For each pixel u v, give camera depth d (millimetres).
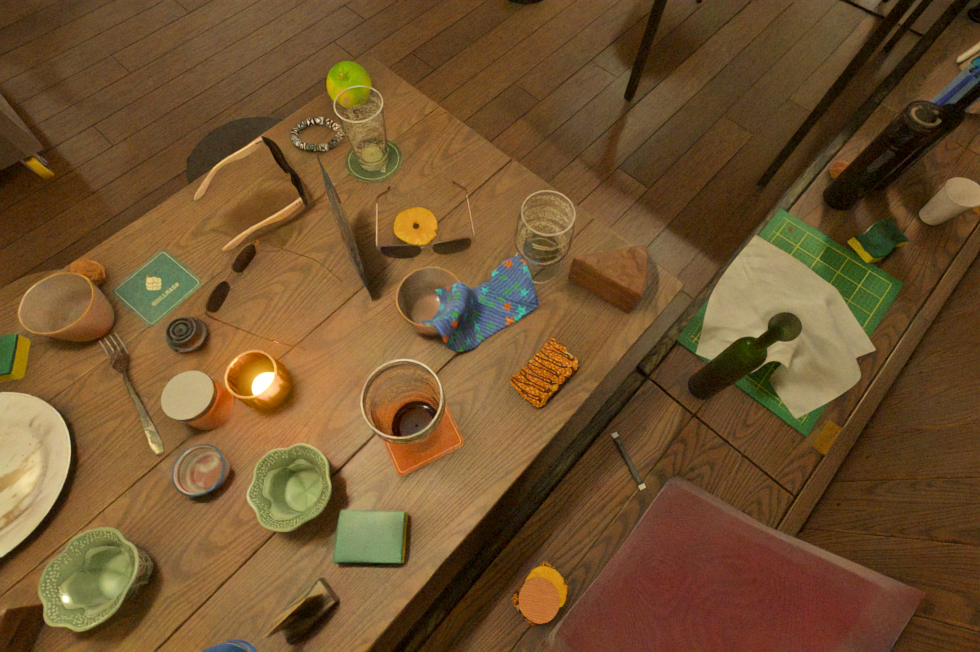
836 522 847
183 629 570
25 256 1614
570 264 768
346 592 587
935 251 1144
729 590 694
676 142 1850
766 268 1112
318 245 775
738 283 1096
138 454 646
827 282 1102
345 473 641
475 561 874
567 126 1872
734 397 999
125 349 701
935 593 616
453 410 675
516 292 733
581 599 815
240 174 827
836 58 2038
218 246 771
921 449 817
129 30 2036
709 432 970
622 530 898
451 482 638
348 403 677
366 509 624
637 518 906
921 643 585
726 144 1850
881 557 719
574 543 888
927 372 960
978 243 1154
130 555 549
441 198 814
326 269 758
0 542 588
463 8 2127
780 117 1907
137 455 645
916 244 1151
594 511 910
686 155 1825
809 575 664
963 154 1258
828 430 975
